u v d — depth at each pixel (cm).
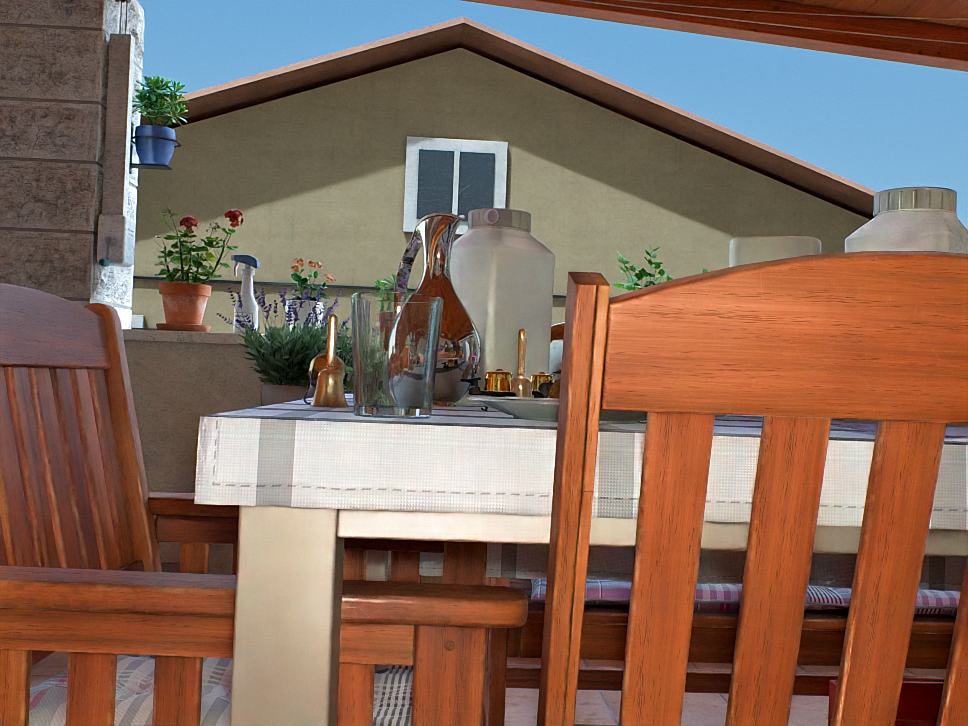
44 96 330.2
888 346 64.9
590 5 354.9
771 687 71.6
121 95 334.9
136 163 357.2
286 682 72.3
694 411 65.8
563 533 67.6
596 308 63.8
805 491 67.8
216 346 332.2
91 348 132.2
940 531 74.6
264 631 72.3
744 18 357.2
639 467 72.4
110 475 132.9
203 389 331.7
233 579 87.2
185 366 331.6
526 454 72.2
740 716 72.1
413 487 71.7
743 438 72.9
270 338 305.3
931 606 178.3
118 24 346.7
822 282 63.7
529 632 173.5
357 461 71.5
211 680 104.4
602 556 169.2
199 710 86.5
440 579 334.0
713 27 358.2
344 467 71.4
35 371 116.2
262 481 71.2
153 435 330.8
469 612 83.0
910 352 65.0
